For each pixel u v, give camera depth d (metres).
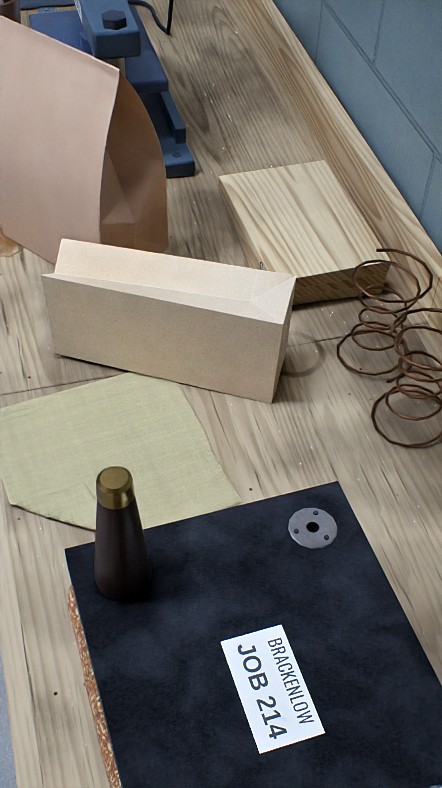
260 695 0.683
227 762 0.649
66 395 1.016
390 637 0.718
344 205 1.179
